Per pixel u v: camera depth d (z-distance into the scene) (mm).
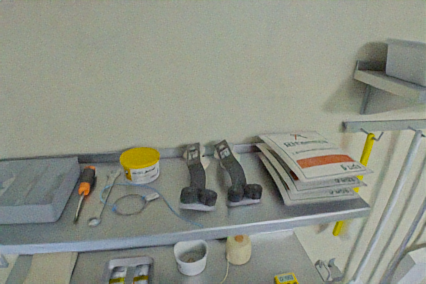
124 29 623
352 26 722
